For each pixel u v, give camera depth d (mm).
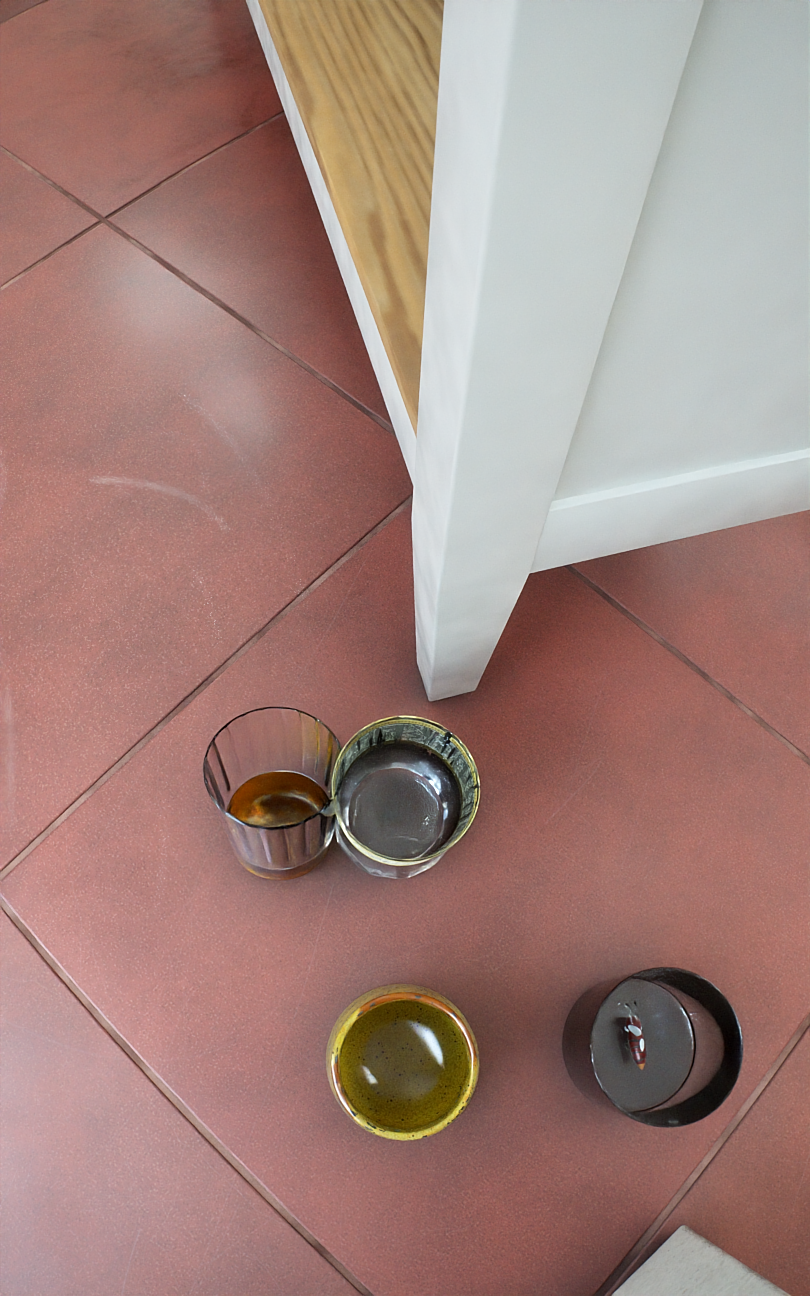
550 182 218
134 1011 514
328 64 503
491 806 574
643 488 392
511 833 567
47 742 584
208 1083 498
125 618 624
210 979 524
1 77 913
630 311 283
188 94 892
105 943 531
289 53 508
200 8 974
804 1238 464
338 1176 478
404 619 628
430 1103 482
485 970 531
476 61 198
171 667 609
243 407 704
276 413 702
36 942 530
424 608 492
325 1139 487
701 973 531
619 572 648
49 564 641
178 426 695
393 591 637
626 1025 500
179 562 643
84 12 974
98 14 971
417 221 439
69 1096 491
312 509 664
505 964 532
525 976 529
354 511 664
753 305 295
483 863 558
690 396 339
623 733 597
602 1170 481
